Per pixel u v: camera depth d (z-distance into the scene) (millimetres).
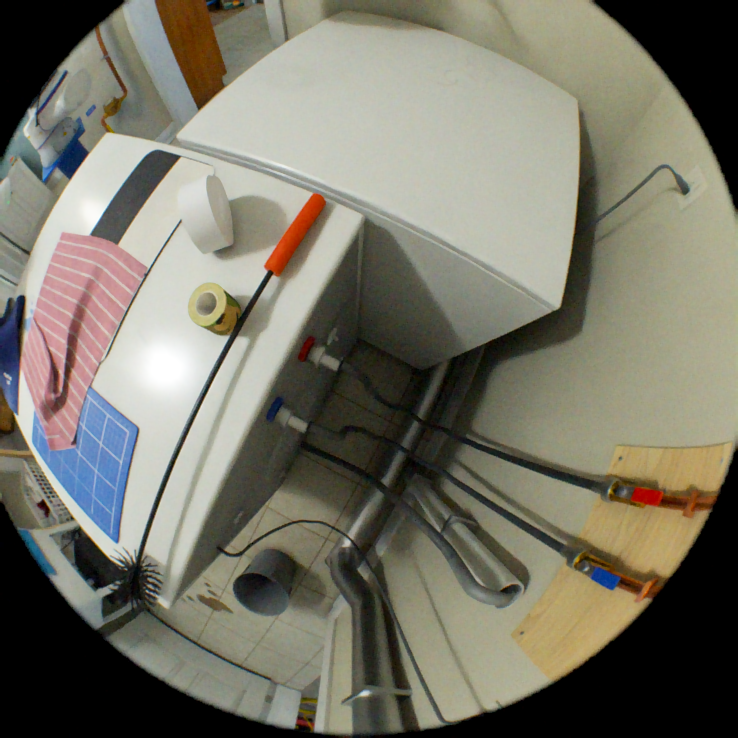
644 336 362
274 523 1169
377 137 431
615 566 176
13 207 986
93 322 354
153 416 333
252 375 349
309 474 1226
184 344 355
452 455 1007
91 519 284
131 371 345
